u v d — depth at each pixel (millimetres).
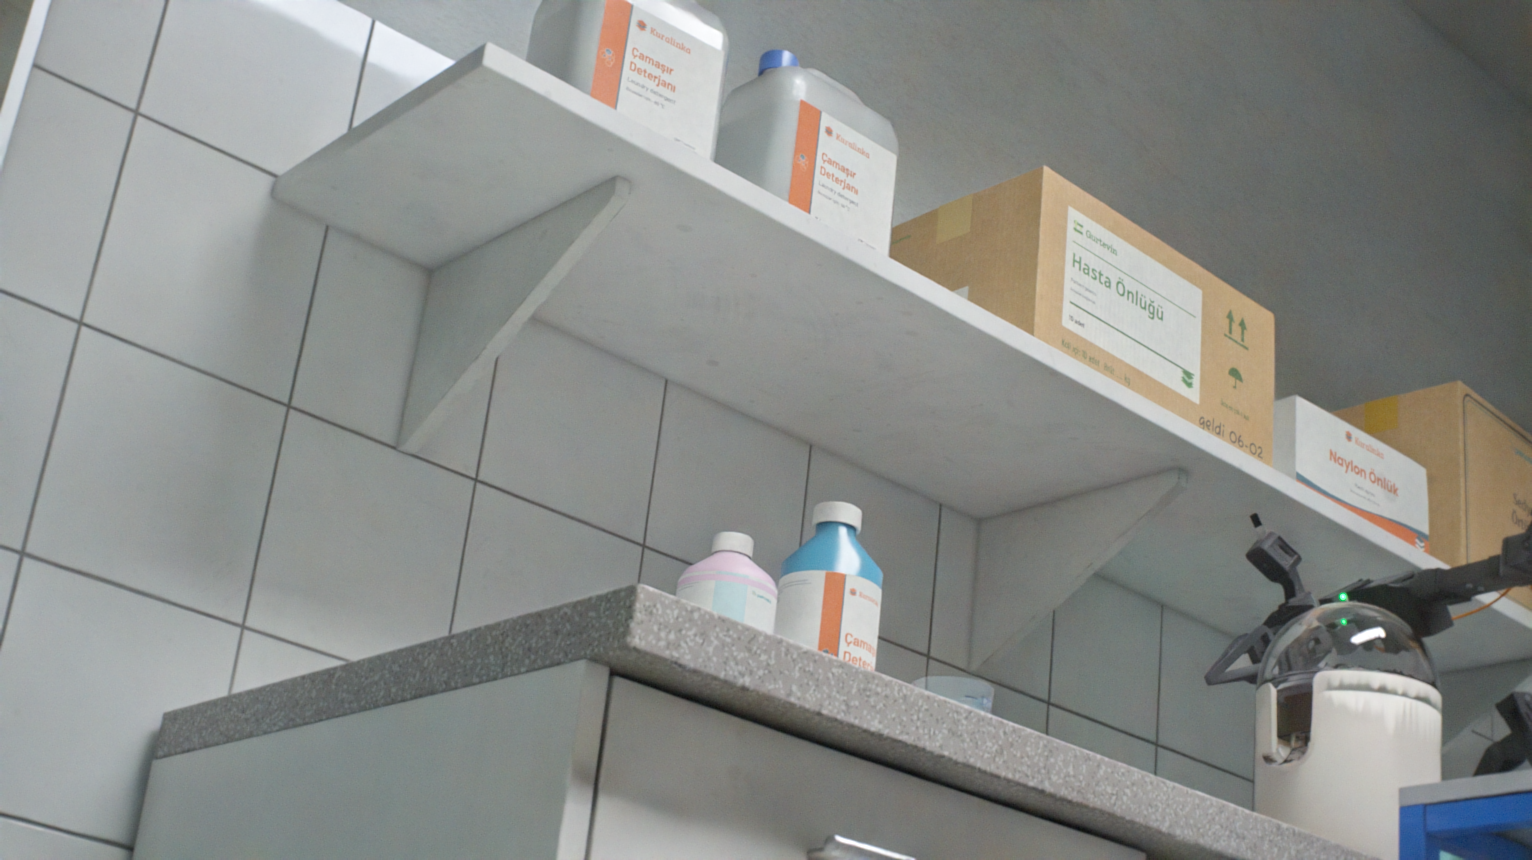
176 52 1786
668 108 1787
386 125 1681
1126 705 2458
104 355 1678
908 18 2480
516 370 1961
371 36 1934
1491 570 2010
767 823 1264
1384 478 2363
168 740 1604
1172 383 2124
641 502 2027
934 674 2249
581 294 1931
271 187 1822
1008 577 2286
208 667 1679
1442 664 2651
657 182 1719
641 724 1216
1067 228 2057
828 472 2209
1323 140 3082
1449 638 2554
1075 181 2632
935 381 2021
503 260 1816
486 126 1665
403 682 1352
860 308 1893
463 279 1862
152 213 1736
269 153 1829
